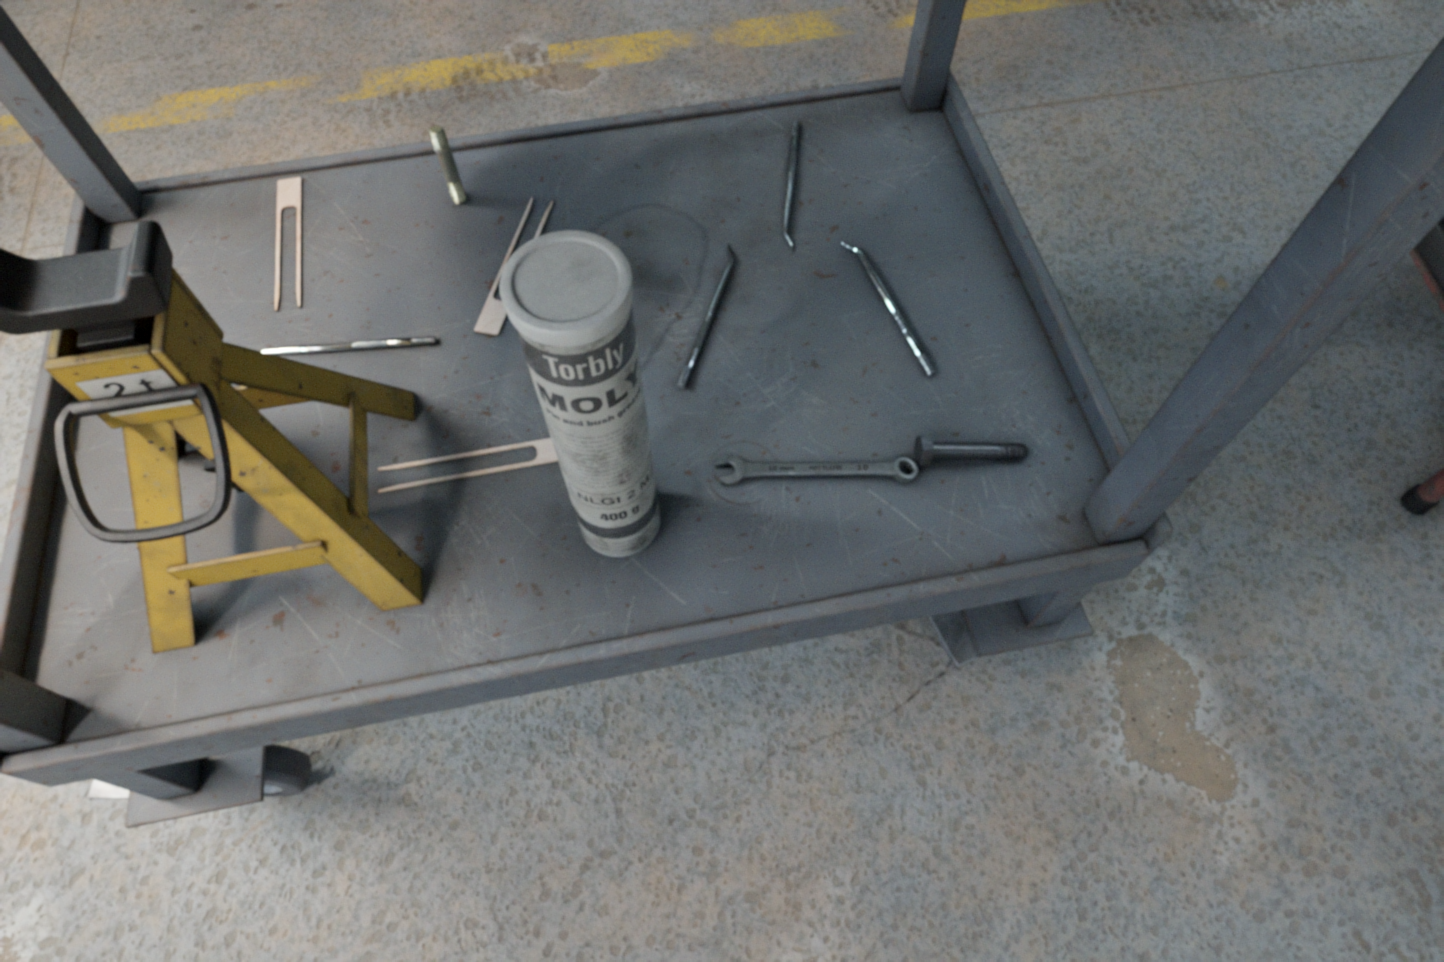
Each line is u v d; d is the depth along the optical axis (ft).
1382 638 2.939
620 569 1.997
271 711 1.828
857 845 2.640
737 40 4.387
